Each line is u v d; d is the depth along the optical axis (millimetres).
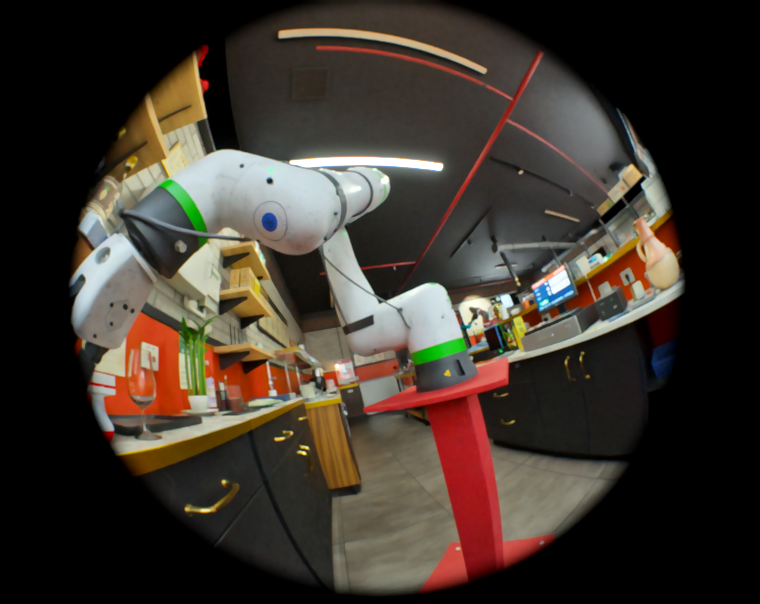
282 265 3285
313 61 831
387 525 672
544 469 668
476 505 279
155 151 246
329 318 5663
